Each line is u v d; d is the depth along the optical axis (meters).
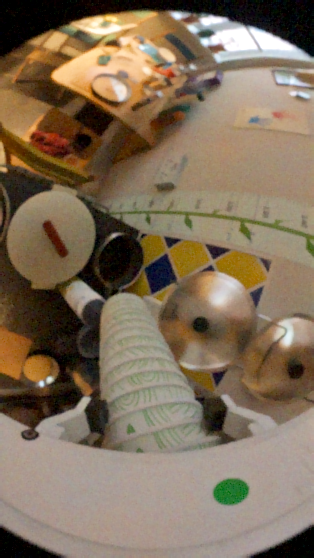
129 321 0.182
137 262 0.510
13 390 0.336
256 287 0.311
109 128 0.872
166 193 0.512
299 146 0.216
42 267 0.271
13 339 0.329
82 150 0.571
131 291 0.542
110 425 0.081
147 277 0.505
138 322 0.183
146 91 0.377
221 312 0.315
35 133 0.337
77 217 0.290
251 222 0.331
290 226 0.269
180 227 0.459
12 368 0.325
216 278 0.345
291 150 0.237
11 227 0.203
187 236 0.442
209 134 0.418
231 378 0.319
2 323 0.298
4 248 0.261
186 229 0.446
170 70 0.282
